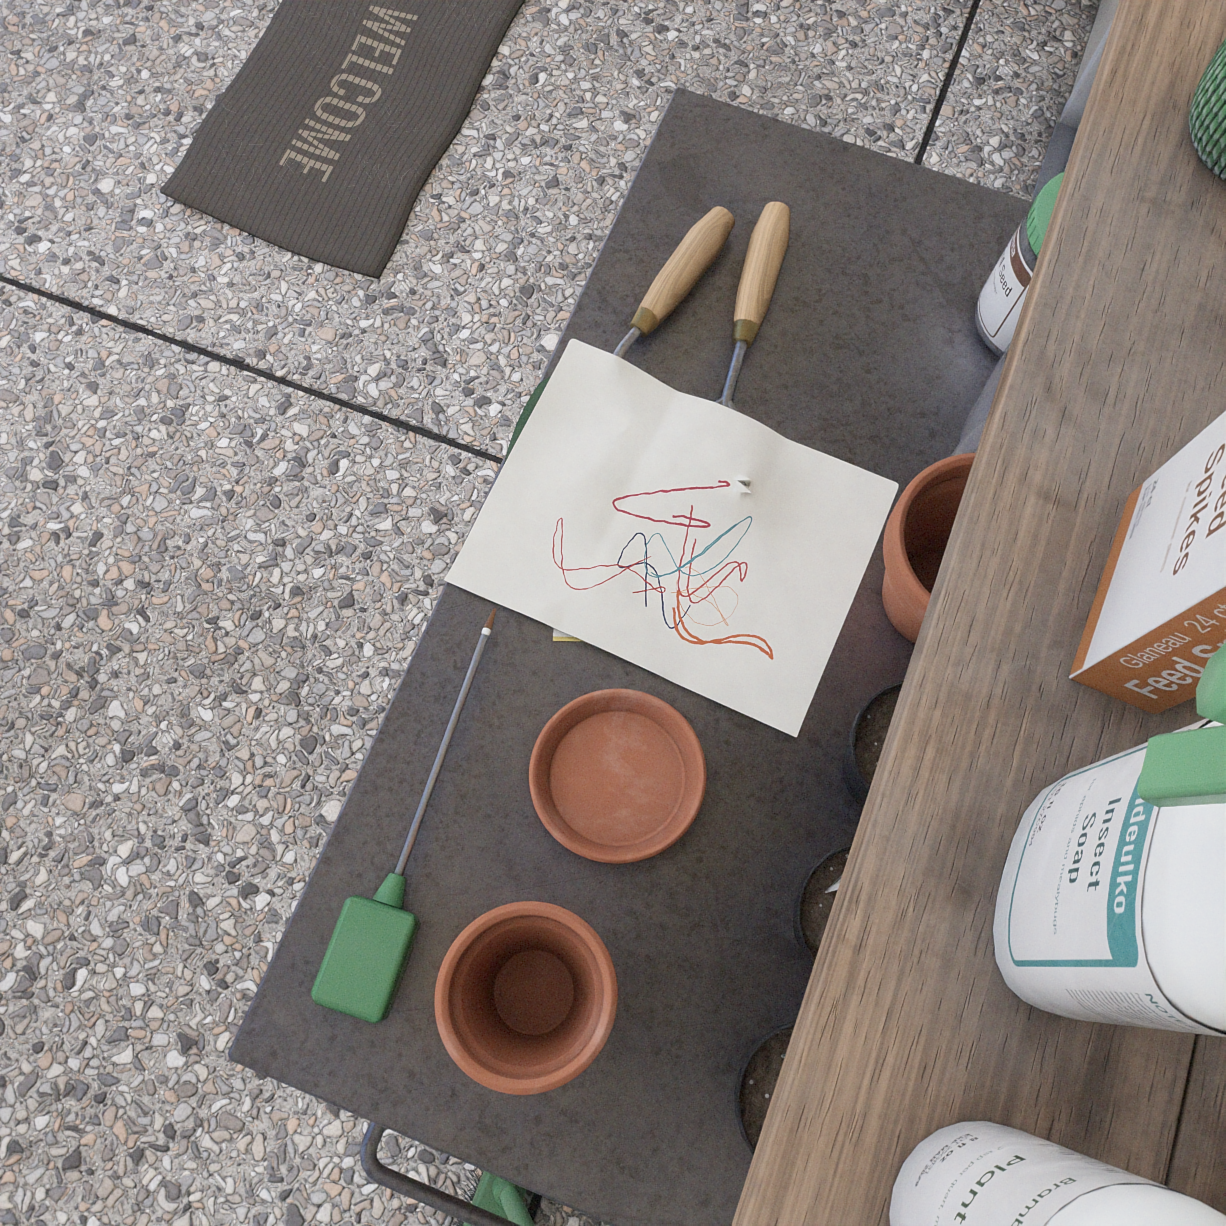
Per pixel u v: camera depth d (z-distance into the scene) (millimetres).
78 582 1696
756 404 845
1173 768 236
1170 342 464
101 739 1622
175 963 1528
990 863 396
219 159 1928
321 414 1790
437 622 787
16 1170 1446
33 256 1873
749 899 731
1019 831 395
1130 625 376
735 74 2016
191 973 1524
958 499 740
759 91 2005
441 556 1718
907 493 696
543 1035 691
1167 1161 368
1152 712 413
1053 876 345
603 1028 615
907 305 874
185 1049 1494
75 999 1511
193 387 1802
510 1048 658
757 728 767
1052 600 428
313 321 1843
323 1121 1470
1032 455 447
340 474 1758
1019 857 381
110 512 1732
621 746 754
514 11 2041
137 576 1700
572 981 706
